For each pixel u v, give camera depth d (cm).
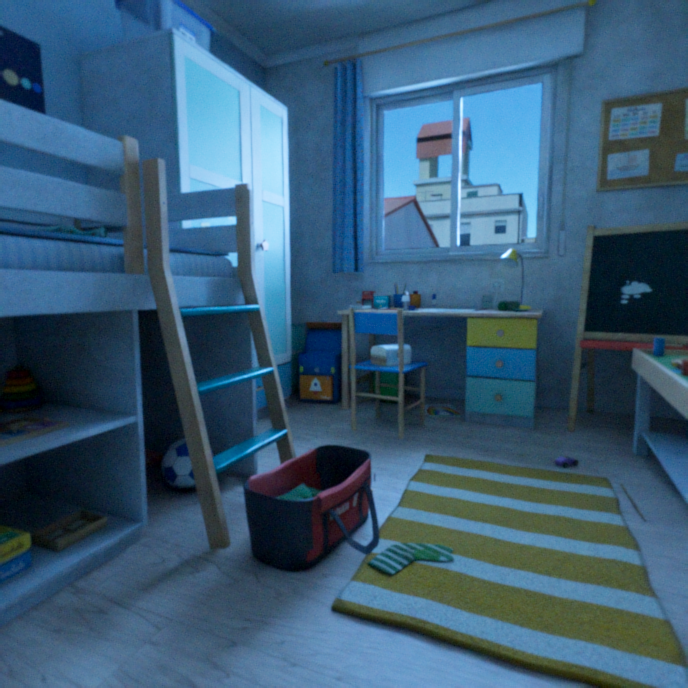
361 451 158.1
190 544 138.5
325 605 111.5
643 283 233.4
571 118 277.4
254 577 122.5
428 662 94.6
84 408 143.4
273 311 272.1
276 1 283.6
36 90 201.0
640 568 124.6
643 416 208.4
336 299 350.9
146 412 207.5
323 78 337.7
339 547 136.4
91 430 122.0
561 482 180.3
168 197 190.7
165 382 201.2
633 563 126.8
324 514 128.9
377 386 271.2
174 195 189.4
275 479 145.1
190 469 168.3
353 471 159.7
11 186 99.5
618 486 178.2
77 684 90.2
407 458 207.8
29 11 197.8
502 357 250.7
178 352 132.7
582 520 150.8
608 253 244.8
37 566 117.2
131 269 128.0
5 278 99.0
